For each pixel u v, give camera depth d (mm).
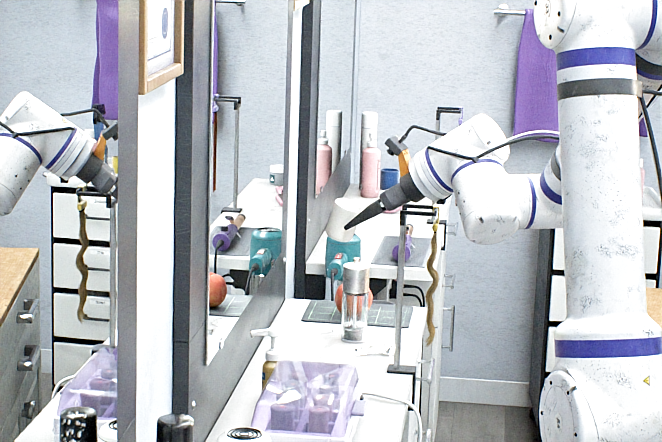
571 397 2176
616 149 2204
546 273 4935
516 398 5465
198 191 2449
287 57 3363
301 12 3756
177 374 2460
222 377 2774
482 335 5442
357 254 3801
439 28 5229
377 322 3374
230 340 2837
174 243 2423
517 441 5122
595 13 2207
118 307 1967
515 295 5397
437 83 5270
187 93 2359
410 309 3487
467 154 2759
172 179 2380
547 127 5161
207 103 2481
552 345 4938
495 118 5272
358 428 2719
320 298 3923
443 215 4524
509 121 5268
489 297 5410
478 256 5383
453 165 2774
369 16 5248
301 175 3853
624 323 2183
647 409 2177
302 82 3802
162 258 2341
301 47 3794
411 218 4467
